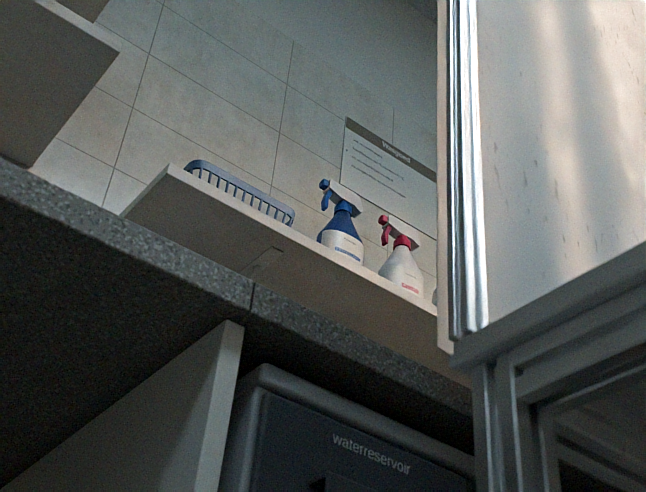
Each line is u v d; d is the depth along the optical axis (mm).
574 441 570
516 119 832
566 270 741
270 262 1393
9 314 707
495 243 721
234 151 1698
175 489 626
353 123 1985
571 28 1018
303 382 710
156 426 705
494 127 808
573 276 745
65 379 784
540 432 535
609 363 495
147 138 1571
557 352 530
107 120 1532
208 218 1325
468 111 717
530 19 945
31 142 1340
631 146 955
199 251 1390
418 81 2276
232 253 1388
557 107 892
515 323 545
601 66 1002
